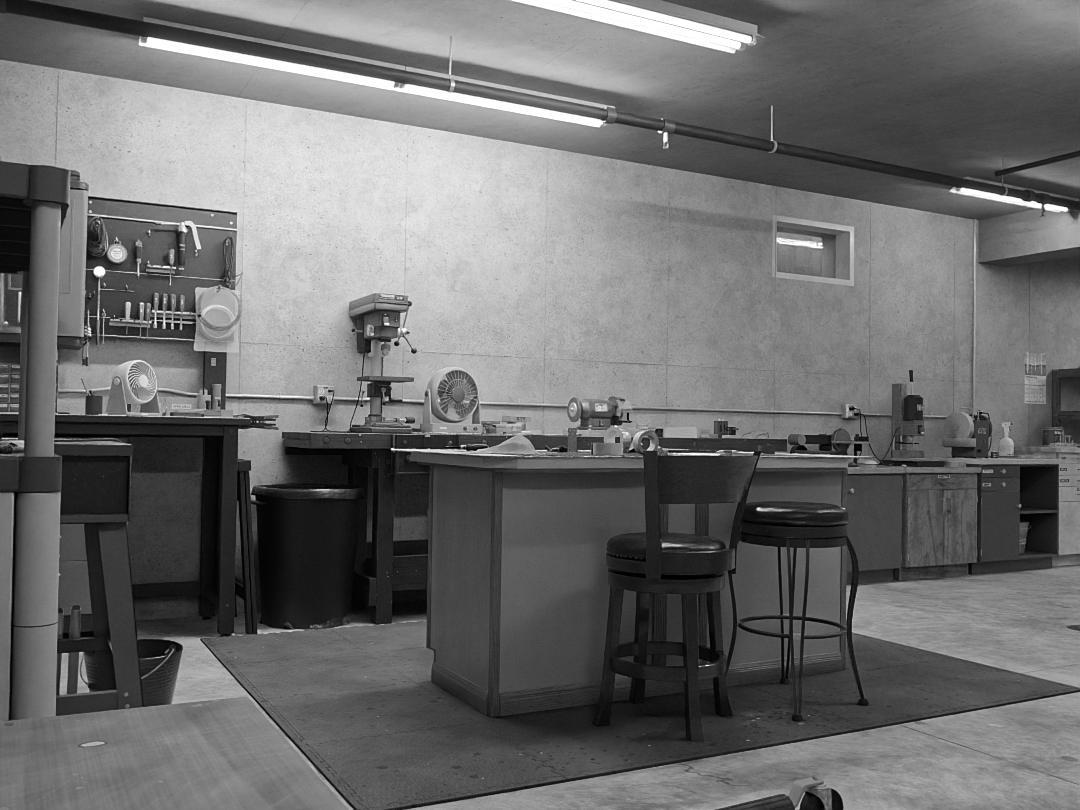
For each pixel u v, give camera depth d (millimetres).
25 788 320
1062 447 8149
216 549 5245
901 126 5807
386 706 3649
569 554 3699
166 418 4684
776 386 7242
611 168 6612
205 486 5263
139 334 5163
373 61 4897
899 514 7007
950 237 8120
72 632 3184
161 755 355
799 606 4213
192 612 5343
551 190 6399
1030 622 5549
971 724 3557
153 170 5281
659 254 6781
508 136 6149
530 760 3077
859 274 7641
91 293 5059
